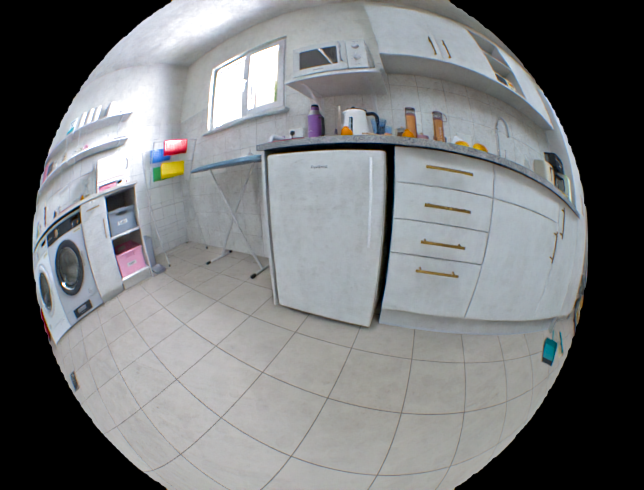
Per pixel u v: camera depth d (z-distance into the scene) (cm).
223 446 38.2
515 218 51.4
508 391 32.4
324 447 42.7
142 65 84.6
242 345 91.2
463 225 66.0
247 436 45.3
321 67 83.2
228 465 29.9
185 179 203.6
